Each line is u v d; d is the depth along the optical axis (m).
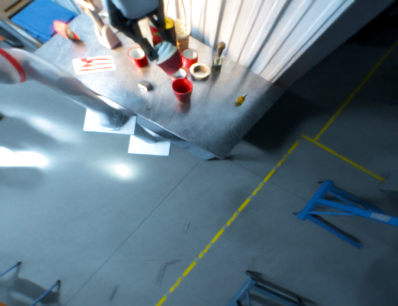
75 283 1.358
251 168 1.567
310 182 1.612
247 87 0.662
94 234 1.398
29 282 1.328
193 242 1.468
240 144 1.574
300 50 0.508
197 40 0.657
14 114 1.409
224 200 1.521
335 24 0.395
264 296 1.491
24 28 0.910
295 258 1.543
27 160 1.392
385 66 1.788
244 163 1.564
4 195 1.357
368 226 1.634
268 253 1.523
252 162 1.572
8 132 1.394
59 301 1.338
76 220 1.393
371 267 1.606
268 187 1.569
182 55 0.597
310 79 1.693
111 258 1.397
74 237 1.383
